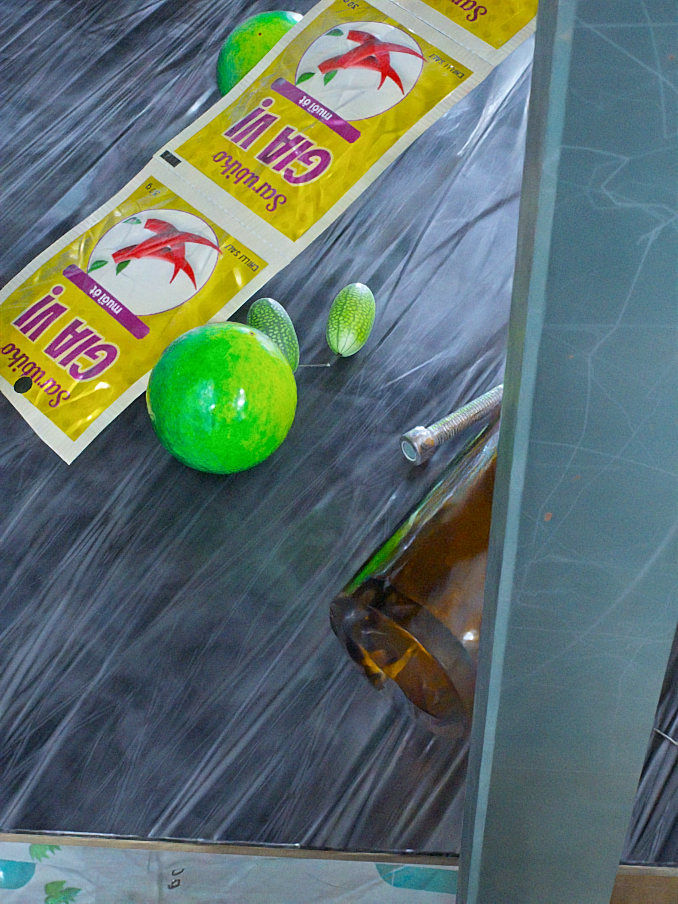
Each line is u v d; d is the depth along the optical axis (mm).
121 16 822
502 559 297
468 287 705
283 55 716
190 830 552
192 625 602
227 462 619
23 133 769
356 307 674
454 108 777
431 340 687
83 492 640
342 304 675
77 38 812
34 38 812
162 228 686
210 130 709
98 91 787
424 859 550
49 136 767
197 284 671
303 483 641
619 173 278
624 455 329
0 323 685
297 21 732
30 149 762
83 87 789
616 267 294
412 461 644
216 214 690
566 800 426
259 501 636
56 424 656
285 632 600
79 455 651
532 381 263
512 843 444
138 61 801
